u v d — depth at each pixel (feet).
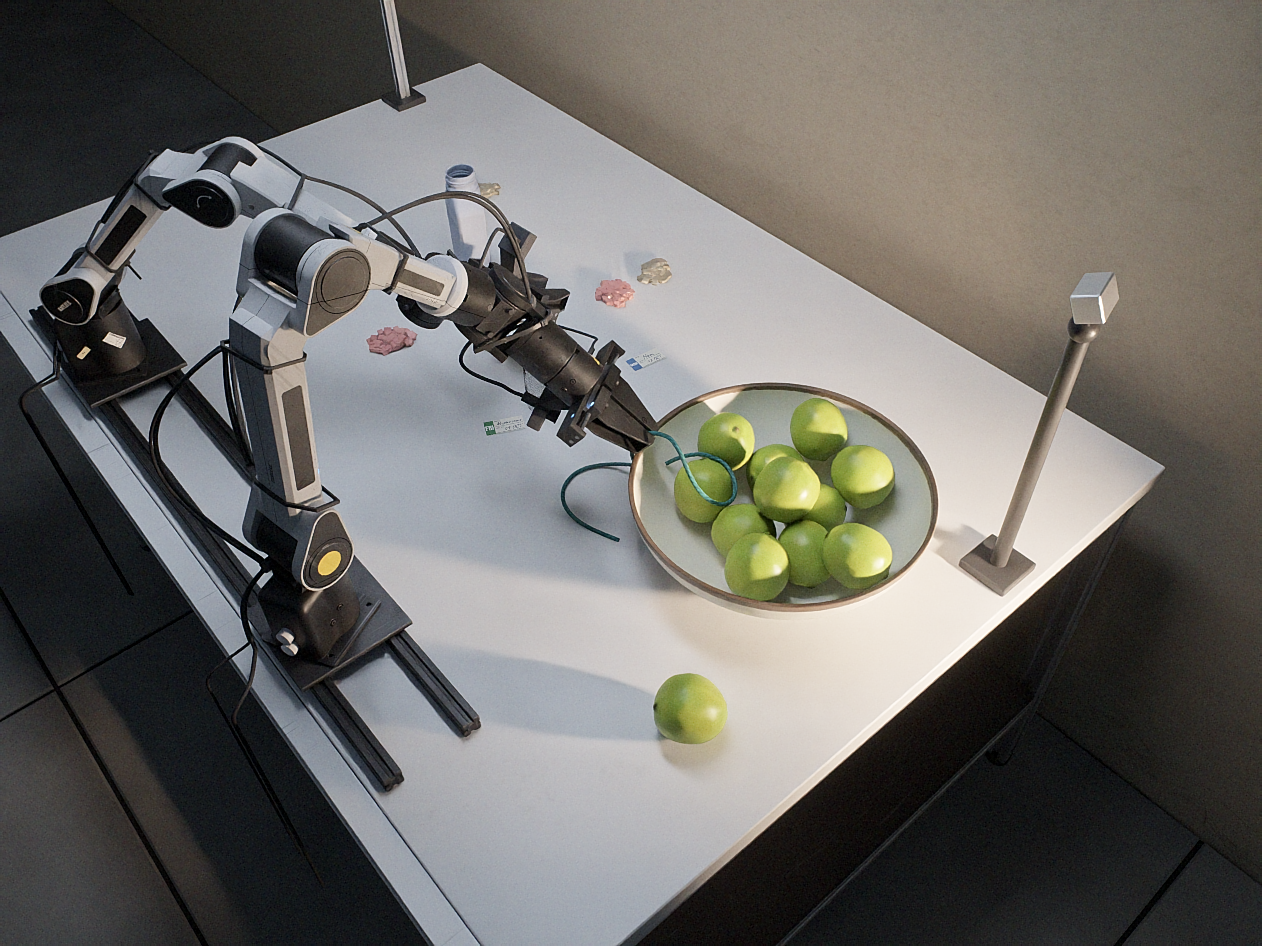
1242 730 5.012
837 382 4.606
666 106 5.991
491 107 6.356
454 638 3.695
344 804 3.281
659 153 6.249
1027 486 3.532
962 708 5.243
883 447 4.012
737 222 5.475
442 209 5.587
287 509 3.171
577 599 3.807
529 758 3.372
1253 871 5.411
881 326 4.871
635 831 3.201
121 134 10.835
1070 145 4.217
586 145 6.033
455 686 3.560
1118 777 5.805
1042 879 5.419
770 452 3.957
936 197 4.851
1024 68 4.206
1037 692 5.285
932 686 5.332
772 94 5.320
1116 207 4.196
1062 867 5.461
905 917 5.293
